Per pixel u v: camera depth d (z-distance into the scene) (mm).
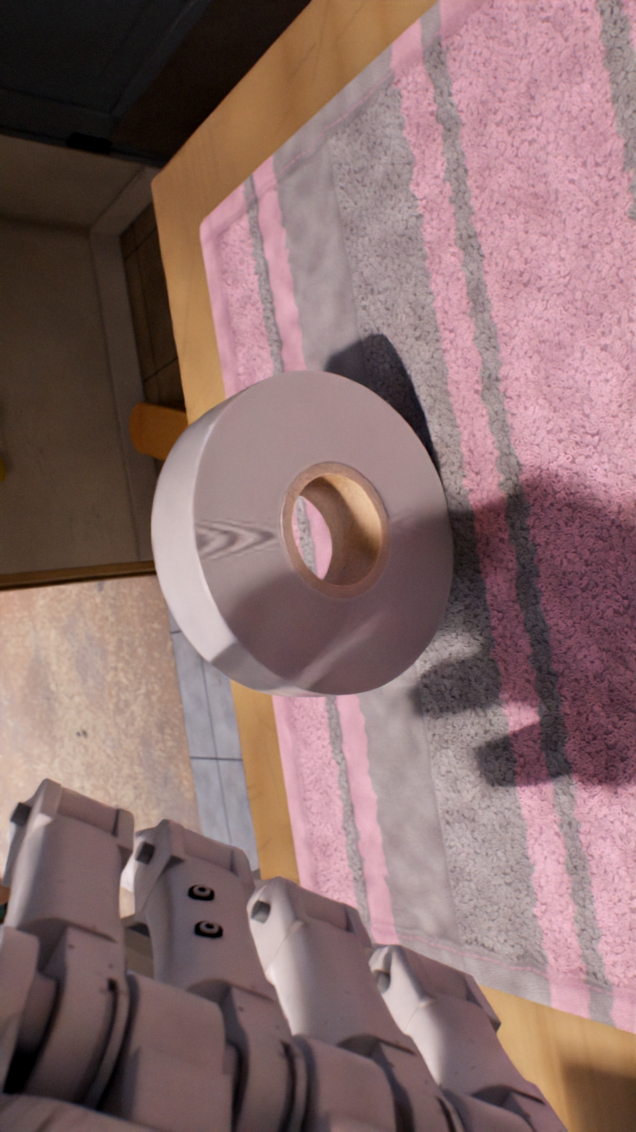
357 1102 88
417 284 226
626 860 193
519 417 205
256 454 191
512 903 221
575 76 185
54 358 2166
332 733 274
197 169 310
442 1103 97
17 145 1859
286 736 294
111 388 2247
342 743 270
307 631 193
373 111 233
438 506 223
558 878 209
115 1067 81
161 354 2197
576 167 187
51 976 86
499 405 209
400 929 257
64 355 2183
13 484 2058
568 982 209
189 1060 82
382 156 232
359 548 216
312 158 254
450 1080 113
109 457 2216
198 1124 75
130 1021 83
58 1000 82
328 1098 87
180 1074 78
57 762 3057
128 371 2272
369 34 237
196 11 1559
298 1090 87
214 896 119
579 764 201
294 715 289
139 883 133
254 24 1614
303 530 275
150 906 123
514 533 209
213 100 1820
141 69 1694
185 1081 77
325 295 256
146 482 2257
